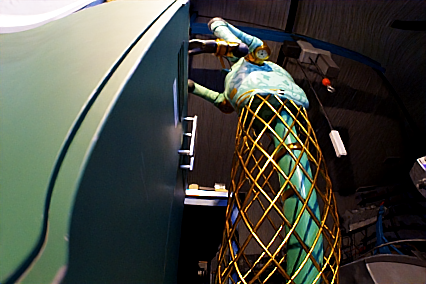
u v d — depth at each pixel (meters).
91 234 0.109
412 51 3.394
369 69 4.208
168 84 0.349
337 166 7.447
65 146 0.117
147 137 0.249
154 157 0.294
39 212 0.079
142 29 0.244
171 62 0.351
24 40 0.291
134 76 0.182
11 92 0.153
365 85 4.609
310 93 5.005
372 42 3.541
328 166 7.428
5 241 0.066
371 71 4.238
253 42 0.883
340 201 8.722
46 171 0.100
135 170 0.210
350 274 0.660
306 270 0.460
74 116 0.132
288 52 2.374
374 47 3.635
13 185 0.085
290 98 0.888
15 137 0.112
